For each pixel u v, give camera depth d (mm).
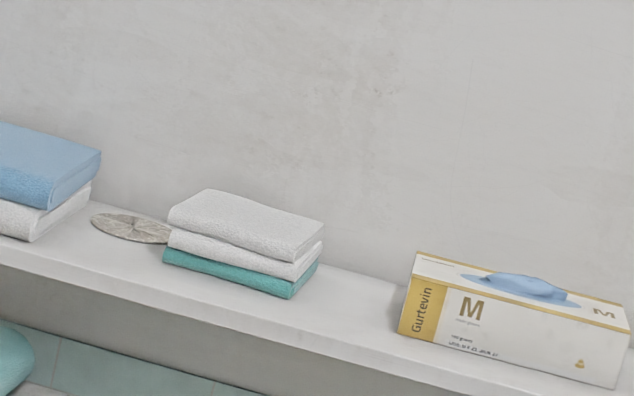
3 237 1636
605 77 1761
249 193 1850
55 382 1926
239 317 1587
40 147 1763
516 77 1777
